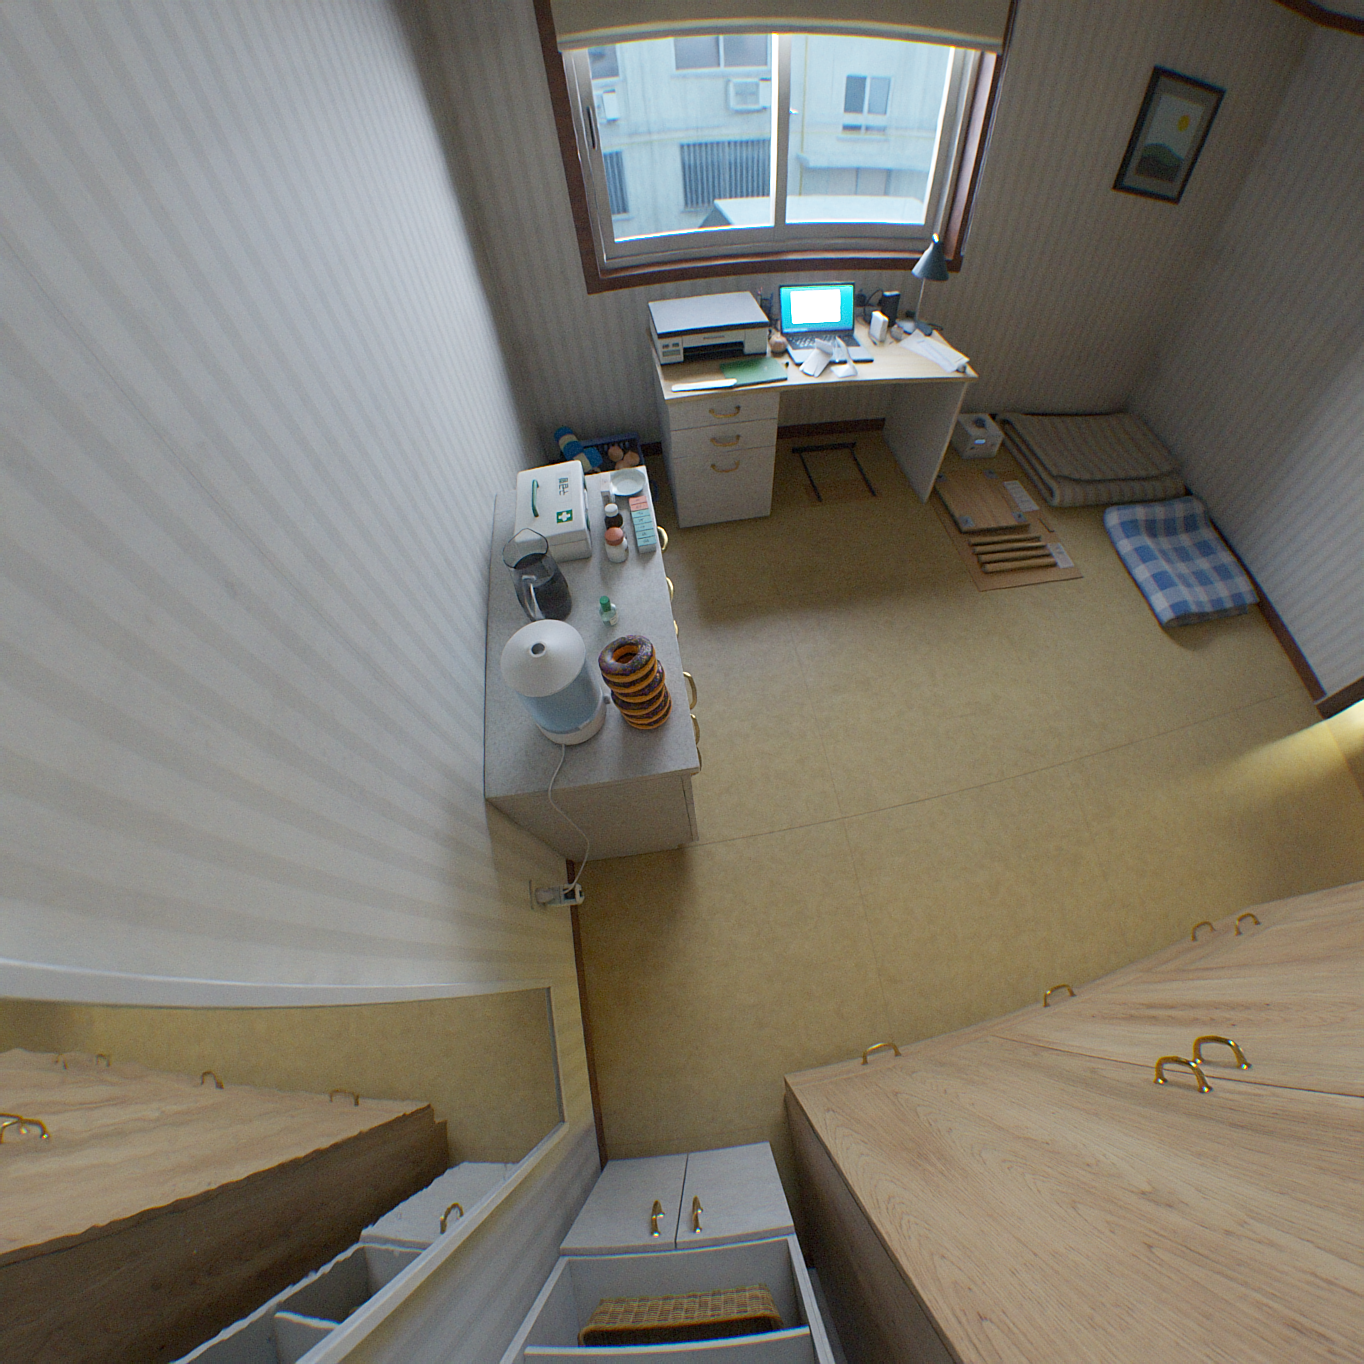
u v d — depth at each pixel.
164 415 0.356
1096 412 2.564
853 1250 0.571
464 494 1.233
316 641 0.589
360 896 0.581
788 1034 1.424
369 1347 0.300
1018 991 1.388
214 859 0.373
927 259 1.540
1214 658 1.844
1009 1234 0.358
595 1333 0.620
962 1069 0.952
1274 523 1.763
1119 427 2.426
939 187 1.654
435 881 0.787
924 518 2.326
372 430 0.780
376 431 0.794
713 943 1.580
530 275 1.775
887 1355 0.396
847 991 1.467
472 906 0.903
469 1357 0.416
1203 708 1.744
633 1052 1.435
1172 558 2.027
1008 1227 0.371
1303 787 1.509
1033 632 1.996
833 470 2.513
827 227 1.824
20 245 0.194
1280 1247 0.181
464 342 1.330
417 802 0.786
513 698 1.180
